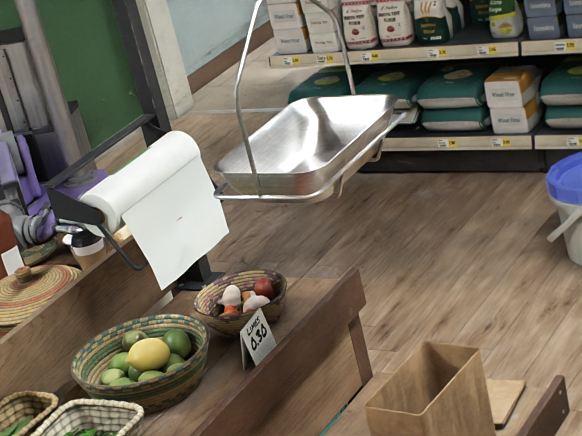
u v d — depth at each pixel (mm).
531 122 4765
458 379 2233
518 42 4605
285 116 2353
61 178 2414
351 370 2612
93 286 2578
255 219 5101
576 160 4202
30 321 2442
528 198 4666
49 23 5880
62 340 2512
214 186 2594
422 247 4532
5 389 2396
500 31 4687
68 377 2529
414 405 2339
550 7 4514
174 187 2490
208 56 6819
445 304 4140
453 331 3980
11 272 2858
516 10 4656
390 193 5002
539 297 4032
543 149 4764
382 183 5107
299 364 2426
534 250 4309
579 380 3581
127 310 2662
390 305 4223
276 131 2324
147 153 2493
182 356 2425
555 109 4679
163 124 2636
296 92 5238
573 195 4005
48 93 3464
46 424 2263
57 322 2500
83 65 6066
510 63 5026
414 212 4800
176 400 2346
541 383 3614
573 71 4676
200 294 2578
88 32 6086
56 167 3627
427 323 4062
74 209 2401
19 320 2593
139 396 2302
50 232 2864
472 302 4108
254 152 2269
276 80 6568
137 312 2687
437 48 4780
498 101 4764
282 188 2119
